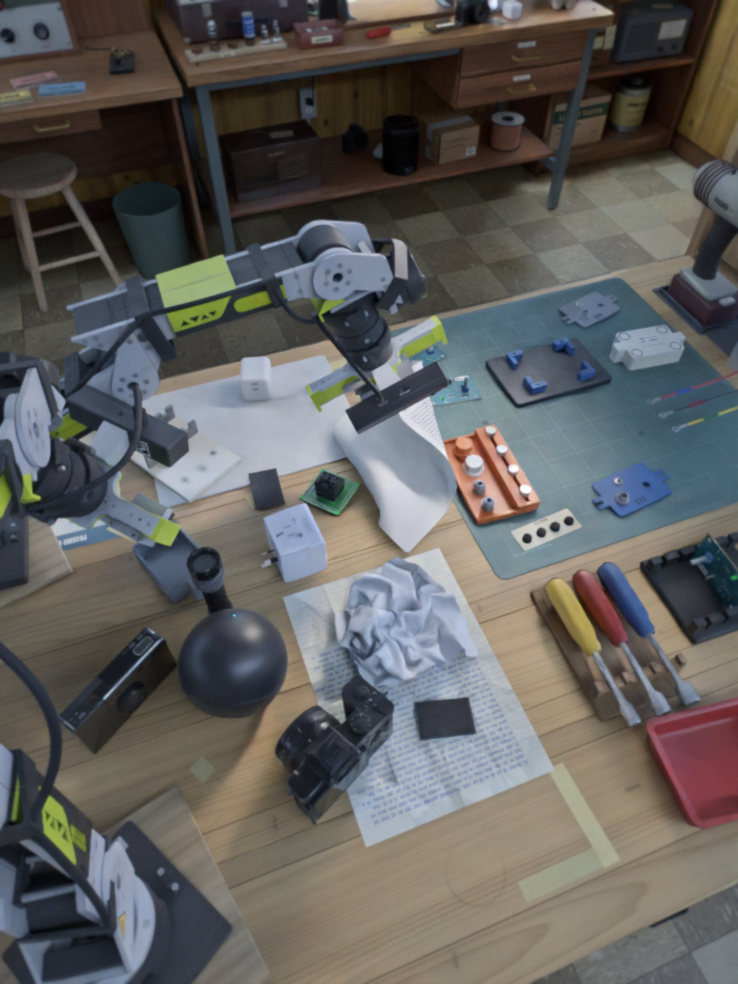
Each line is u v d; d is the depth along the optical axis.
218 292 0.696
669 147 3.511
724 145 3.211
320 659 0.797
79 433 0.761
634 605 0.792
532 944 0.624
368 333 0.801
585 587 0.808
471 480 0.960
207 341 2.562
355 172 2.926
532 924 0.633
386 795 0.703
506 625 0.826
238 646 0.694
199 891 0.639
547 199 3.128
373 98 3.143
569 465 0.982
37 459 0.497
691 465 0.982
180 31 2.348
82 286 2.782
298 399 1.067
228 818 0.691
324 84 3.023
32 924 0.495
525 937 0.627
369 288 0.748
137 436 0.585
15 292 2.758
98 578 0.868
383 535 0.909
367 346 0.813
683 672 0.787
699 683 0.779
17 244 2.977
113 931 0.498
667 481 0.963
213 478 0.956
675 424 1.033
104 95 2.151
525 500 0.933
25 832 0.376
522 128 3.186
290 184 2.797
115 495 0.634
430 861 0.666
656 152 3.497
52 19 2.274
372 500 0.946
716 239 1.122
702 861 0.666
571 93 2.768
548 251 2.934
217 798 0.703
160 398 1.069
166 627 0.825
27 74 2.256
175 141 2.512
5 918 0.465
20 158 2.525
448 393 1.073
